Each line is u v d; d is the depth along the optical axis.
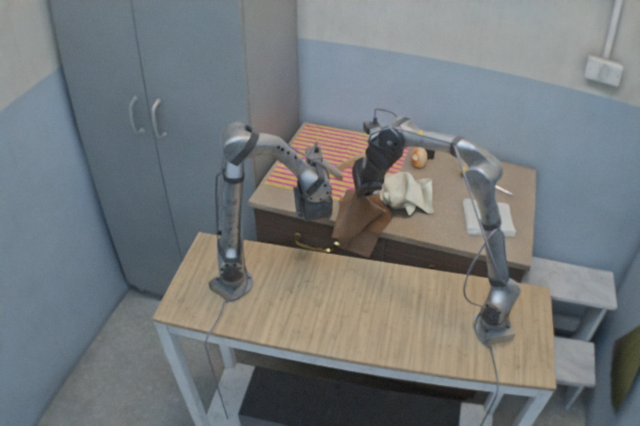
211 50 1.469
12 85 1.504
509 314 1.394
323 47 1.809
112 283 2.359
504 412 2.048
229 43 1.437
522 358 1.286
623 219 1.835
